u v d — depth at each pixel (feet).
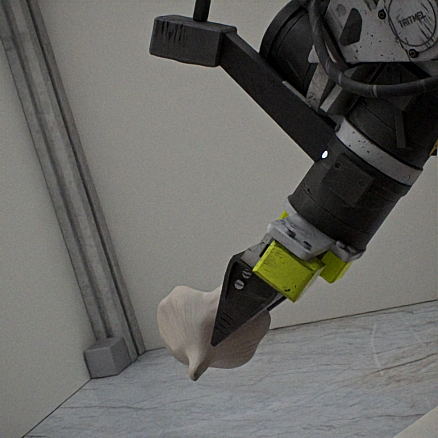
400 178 2.383
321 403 3.903
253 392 4.203
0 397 4.370
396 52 2.224
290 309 4.841
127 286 5.068
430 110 2.333
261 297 2.405
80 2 4.804
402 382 3.870
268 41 2.474
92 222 4.924
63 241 4.955
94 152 4.957
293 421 3.818
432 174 4.499
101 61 4.840
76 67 4.884
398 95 1.925
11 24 4.814
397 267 4.641
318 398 3.956
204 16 2.483
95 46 4.832
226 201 4.813
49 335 4.733
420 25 2.163
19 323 4.568
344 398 3.885
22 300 4.615
